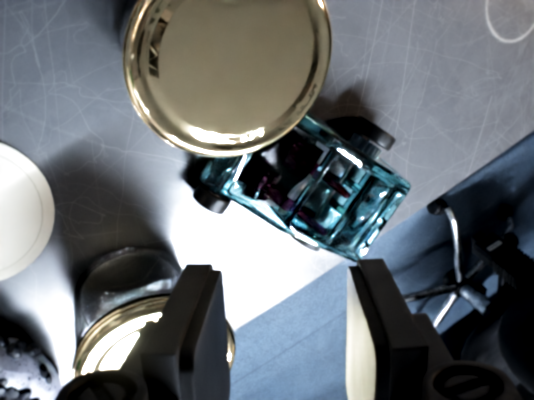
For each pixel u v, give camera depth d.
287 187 0.318
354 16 0.282
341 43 0.287
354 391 0.097
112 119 0.253
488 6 0.318
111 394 0.066
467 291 1.698
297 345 1.730
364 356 0.083
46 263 0.273
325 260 0.361
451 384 0.065
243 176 0.301
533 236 2.070
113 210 0.276
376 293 0.088
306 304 1.653
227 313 0.345
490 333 1.362
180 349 0.074
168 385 0.072
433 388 0.064
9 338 0.270
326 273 1.624
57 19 0.220
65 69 0.232
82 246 0.278
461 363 0.069
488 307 1.473
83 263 0.283
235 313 0.348
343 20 0.281
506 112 0.371
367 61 0.300
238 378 1.686
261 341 1.647
